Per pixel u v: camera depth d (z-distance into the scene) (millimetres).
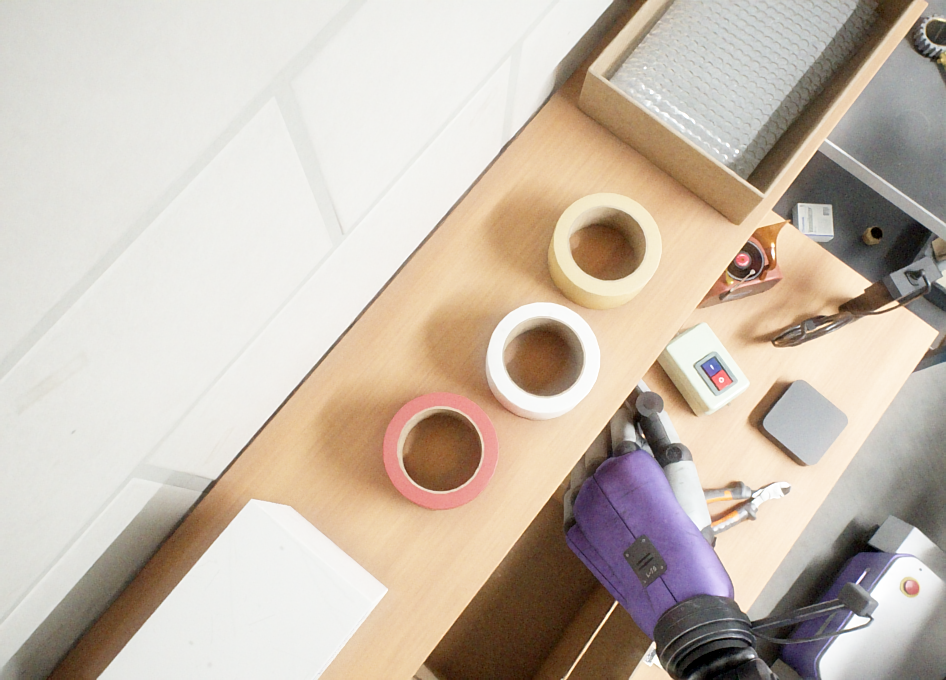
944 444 2208
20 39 257
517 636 1222
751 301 1353
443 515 752
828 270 1369
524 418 774
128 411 503
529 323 759
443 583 739
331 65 431
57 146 301
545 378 783
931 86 1461
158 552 737
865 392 1326
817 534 2145
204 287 479
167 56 319
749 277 1253
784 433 1278
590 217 792
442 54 546
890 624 1830
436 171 705
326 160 503
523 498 758
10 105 271
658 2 827
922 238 1774
